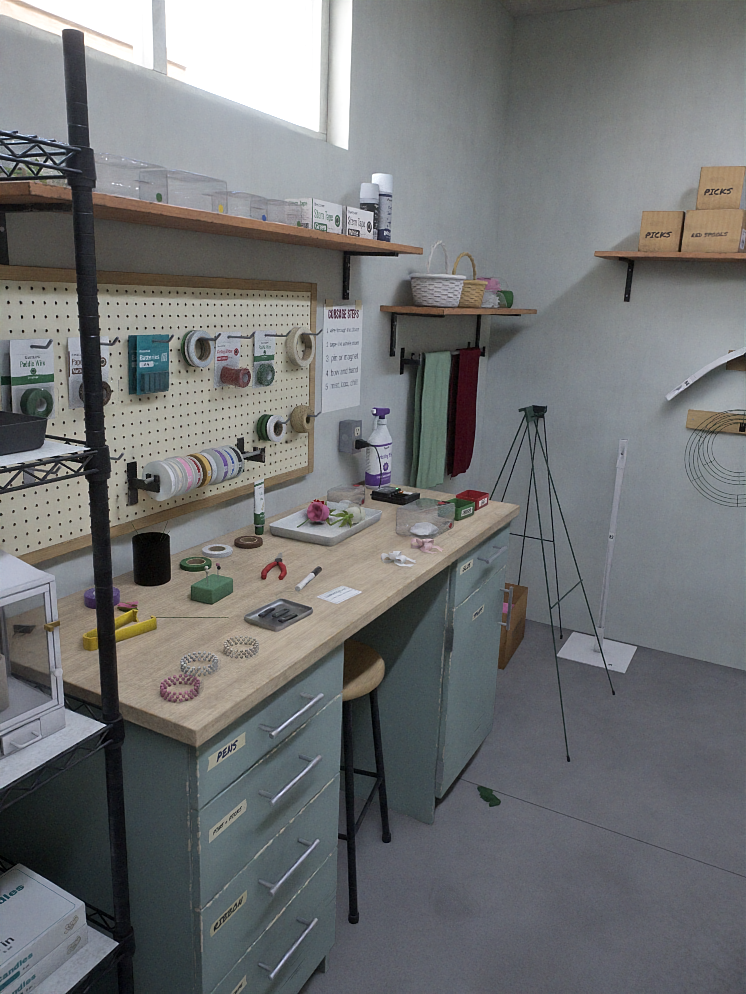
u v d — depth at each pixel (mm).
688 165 3066
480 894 2041
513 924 1948
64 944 1195
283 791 1357
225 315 1879
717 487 3269
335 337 2388
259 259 2000
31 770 1028
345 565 1849
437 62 2706
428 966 1815
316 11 2196
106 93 1501
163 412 1742
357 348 2520
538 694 3090
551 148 3295
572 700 3055
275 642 1431
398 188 2599
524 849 2216
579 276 3352
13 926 1168
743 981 1813
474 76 2998
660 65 3038
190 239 1767
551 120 3271
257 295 1977
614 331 3332
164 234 1693
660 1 2992
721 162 3010
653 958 1865
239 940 1380
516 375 3578
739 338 3110
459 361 3215
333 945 1862
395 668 2240
